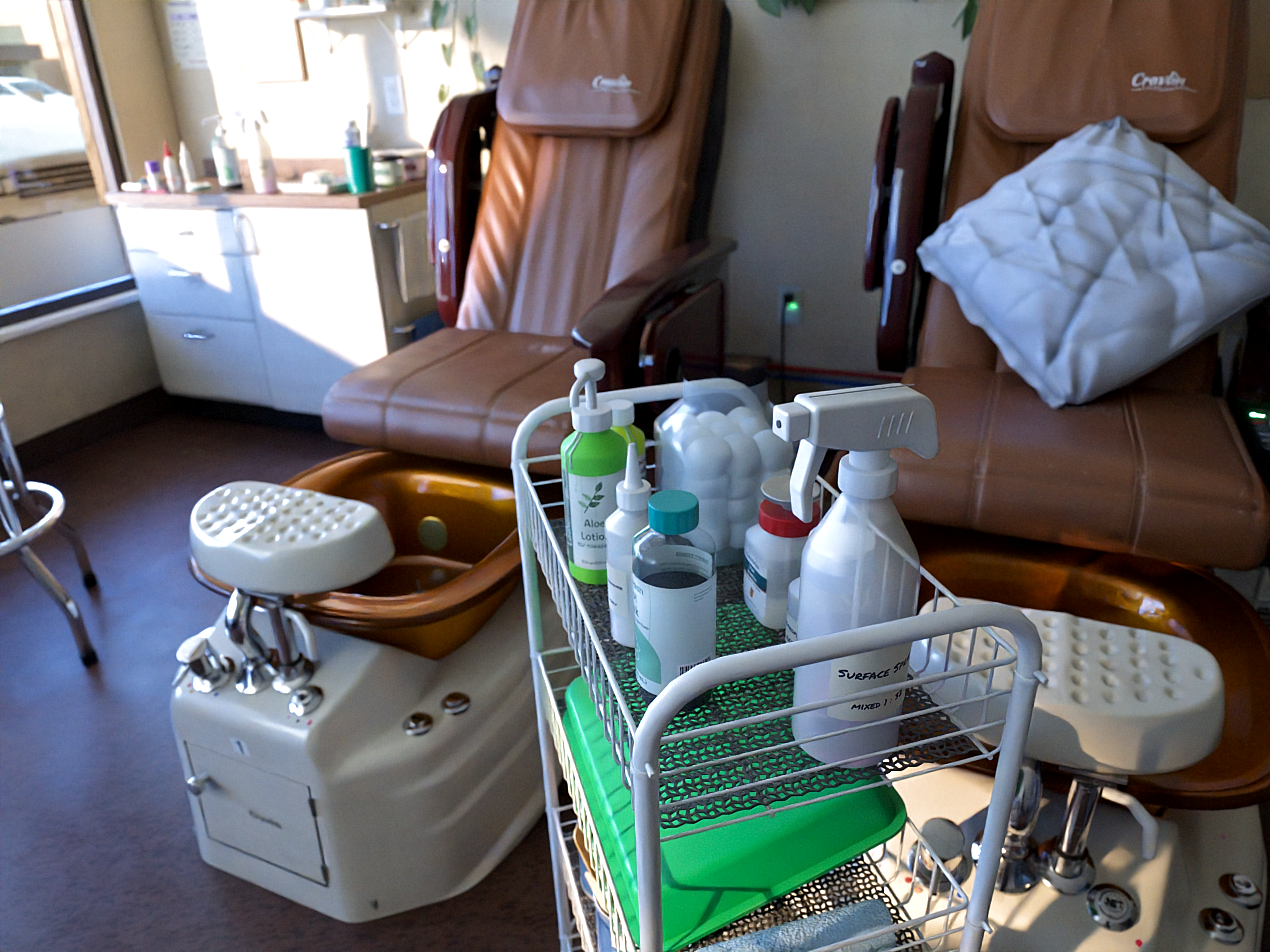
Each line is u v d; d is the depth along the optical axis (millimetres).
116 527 2433
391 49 2734
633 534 622
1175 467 1195
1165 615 1215
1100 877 900
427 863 1283
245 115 2577
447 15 2626
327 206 2522
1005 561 1338
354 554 1168
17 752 1622
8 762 1598
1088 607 1298
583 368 679
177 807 1492
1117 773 826
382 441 1608
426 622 1215
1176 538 1163
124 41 2904
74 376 2899
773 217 2530
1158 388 1474
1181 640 896
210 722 1242
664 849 684
